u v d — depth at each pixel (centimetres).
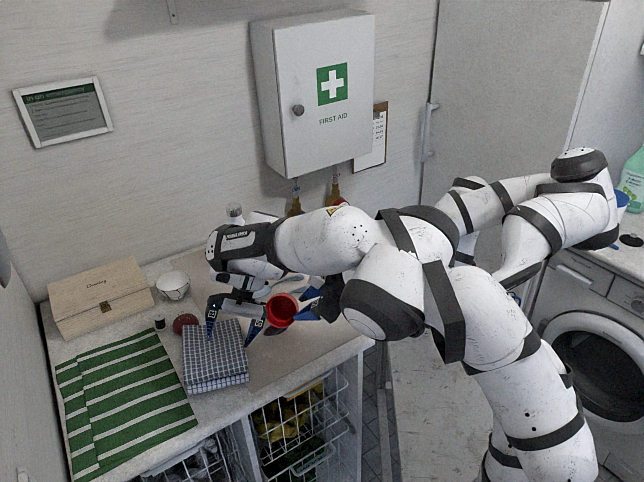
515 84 145.5
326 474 166.2
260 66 132.1
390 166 187.4
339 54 132.3
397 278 59.8
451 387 115.1
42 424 89.6
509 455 75.6
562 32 127.7
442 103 174.5
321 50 128.5
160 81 123.5
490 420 107.1
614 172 166.5
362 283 60.2
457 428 105.8
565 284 160.6
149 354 114.5
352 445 152.8
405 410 110.3
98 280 127.4
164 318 120.6
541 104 140.3
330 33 127.6
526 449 63.5
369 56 138.3
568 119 134.7
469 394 113.2
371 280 60.3
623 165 168.0
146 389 105.6
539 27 132.7
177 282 135.0
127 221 136.7
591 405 165.9
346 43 131.9
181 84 126.8
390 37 157.8
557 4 126.3
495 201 111.0
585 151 91.2
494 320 57.5
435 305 59.6
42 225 124.1
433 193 196.3
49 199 122.0
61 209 124.8
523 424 63.6
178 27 119.7
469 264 129.0
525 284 170.1
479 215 112.9
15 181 115.6
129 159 128.6
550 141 142.0
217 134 139.5
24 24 102.2
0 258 85.8
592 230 84.1
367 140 153.5
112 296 121.5
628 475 165.6
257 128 146.0
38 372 103.8
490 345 58.5
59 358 115.0
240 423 112.1
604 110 141.5
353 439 150.0
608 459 170.8
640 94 149.6
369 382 213.0
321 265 68.9
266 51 125.7
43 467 79.2
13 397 78.1
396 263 60.7
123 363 112.4
